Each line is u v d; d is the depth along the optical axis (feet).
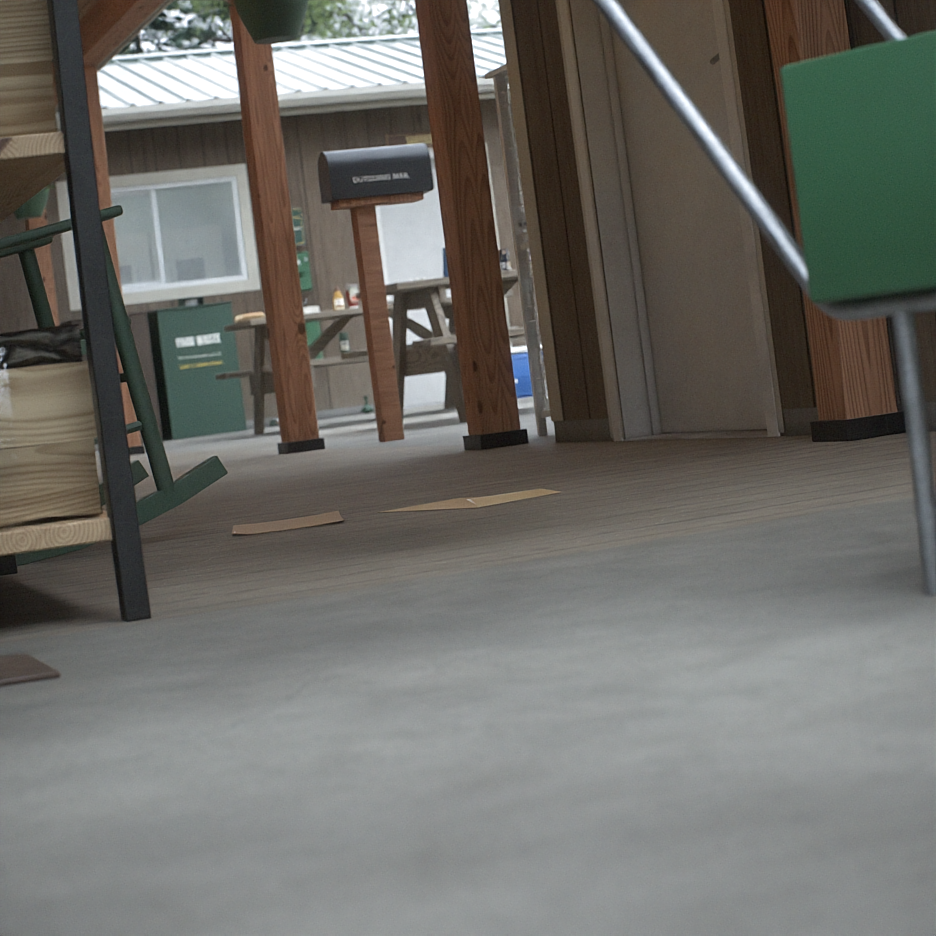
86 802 5.067
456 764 5.031
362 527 13.586
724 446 17.847
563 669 6.359
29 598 11.187
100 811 4.931
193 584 10.877
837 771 4.383
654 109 20.719
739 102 18.257
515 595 8.545
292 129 58.010
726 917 3.373
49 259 50.242
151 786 5.195
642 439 20.905
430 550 11.204
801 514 10.525
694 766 4.644
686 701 5.508
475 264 23.666
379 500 16.340
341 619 8.449
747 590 7.719
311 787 4.952
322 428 45.743
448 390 50.101
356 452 27.850
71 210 9.366
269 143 30.980
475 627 7.659
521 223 25.442
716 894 3.527
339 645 7.615
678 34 20.046
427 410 51.349
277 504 17.567
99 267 9.341
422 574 9.926
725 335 19.933
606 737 5.140
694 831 4.017
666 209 20.751
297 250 57.957
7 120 9.513
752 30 17.897
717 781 4.452
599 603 7.914
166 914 3.841
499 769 4.902
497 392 23.711
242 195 57.432
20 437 9.447
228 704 6.465
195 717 6.272
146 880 4.143
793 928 3.253
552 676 6.247
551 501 13.812
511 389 23.773
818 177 6.963
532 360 25.455
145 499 14.317
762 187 18.091
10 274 55.071
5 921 3.900
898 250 6.751
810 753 4.611
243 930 3.664
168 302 56.605
